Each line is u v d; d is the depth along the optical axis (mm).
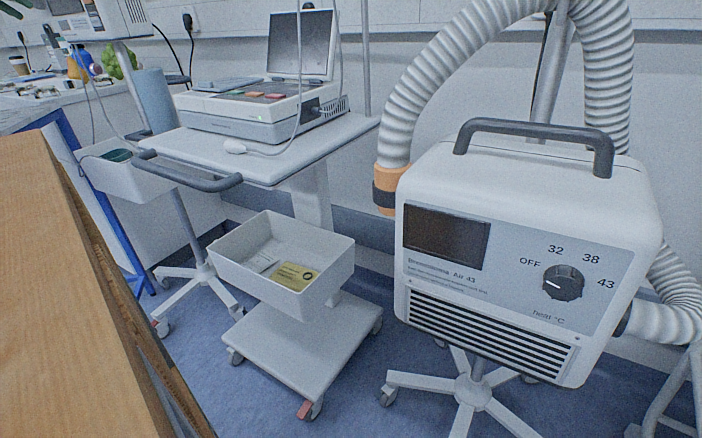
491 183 397
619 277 341
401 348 1262
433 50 439
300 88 603
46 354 135
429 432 1005
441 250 444
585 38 413
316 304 892
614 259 335
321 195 997
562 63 484
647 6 614
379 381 1155
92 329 145
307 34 775
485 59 855
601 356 1097
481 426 1010
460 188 402
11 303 162
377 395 1113
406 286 513
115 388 121
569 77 781
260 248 1166
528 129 410
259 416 1075
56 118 1077
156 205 1552
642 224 320
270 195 1576
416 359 1219
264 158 641
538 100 521
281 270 1007
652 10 613
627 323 438
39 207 249
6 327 148
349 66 1066
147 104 892
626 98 435
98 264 222
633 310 445
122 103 1326
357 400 1103
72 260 189
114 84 1306
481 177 412
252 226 1125
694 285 476
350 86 1100
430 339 1288
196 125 806
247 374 1205
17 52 2342
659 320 433
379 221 1296
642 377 1056
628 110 447
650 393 1053
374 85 1053
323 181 987
